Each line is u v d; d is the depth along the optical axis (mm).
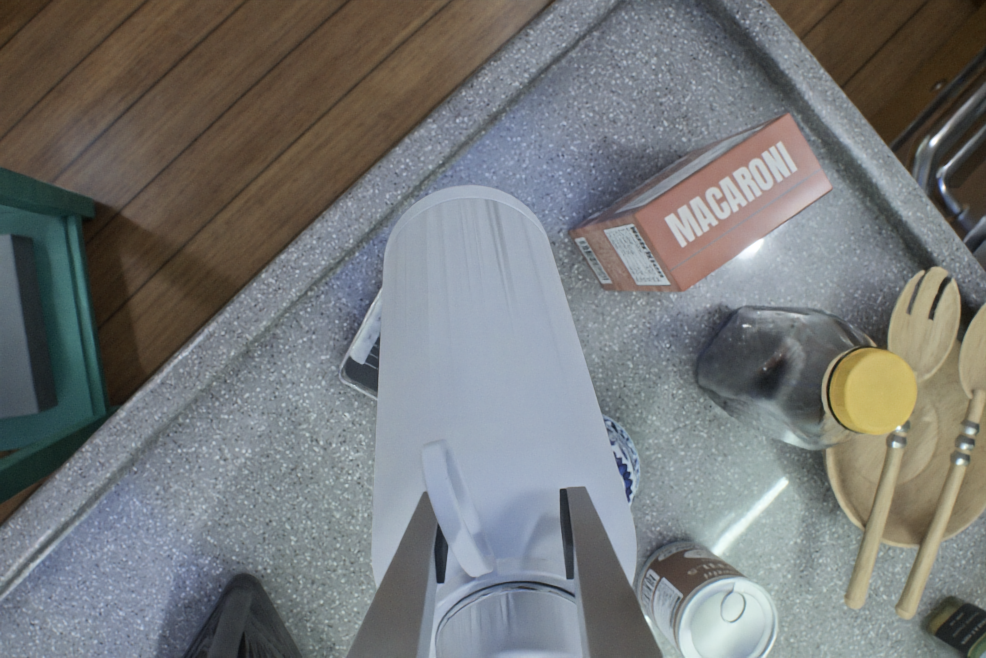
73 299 1457
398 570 229
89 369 1478
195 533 743
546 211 766
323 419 752
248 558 749
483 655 246
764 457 800
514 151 761
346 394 753
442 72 1662
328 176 1646
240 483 746
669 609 710
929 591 828
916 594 754
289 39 1626
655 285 632
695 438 791
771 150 590
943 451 811
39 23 1569
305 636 758
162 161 1609
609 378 779
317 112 1638
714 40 778
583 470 290
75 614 733
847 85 1760
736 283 790
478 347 339
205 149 1617
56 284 1452
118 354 1614
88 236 1598
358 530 759
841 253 801
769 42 753
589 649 193
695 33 775
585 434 311
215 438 742
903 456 812
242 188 1628
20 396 1357
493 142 758
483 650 248
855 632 820
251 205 1632
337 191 1649
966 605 800
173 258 1619
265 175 1632
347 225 717
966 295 787
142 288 1614
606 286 759
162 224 1614
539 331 358
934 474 810
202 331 709
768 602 695
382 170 719
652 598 750
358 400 754
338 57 1638
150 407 705
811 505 808
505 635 249
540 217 766
